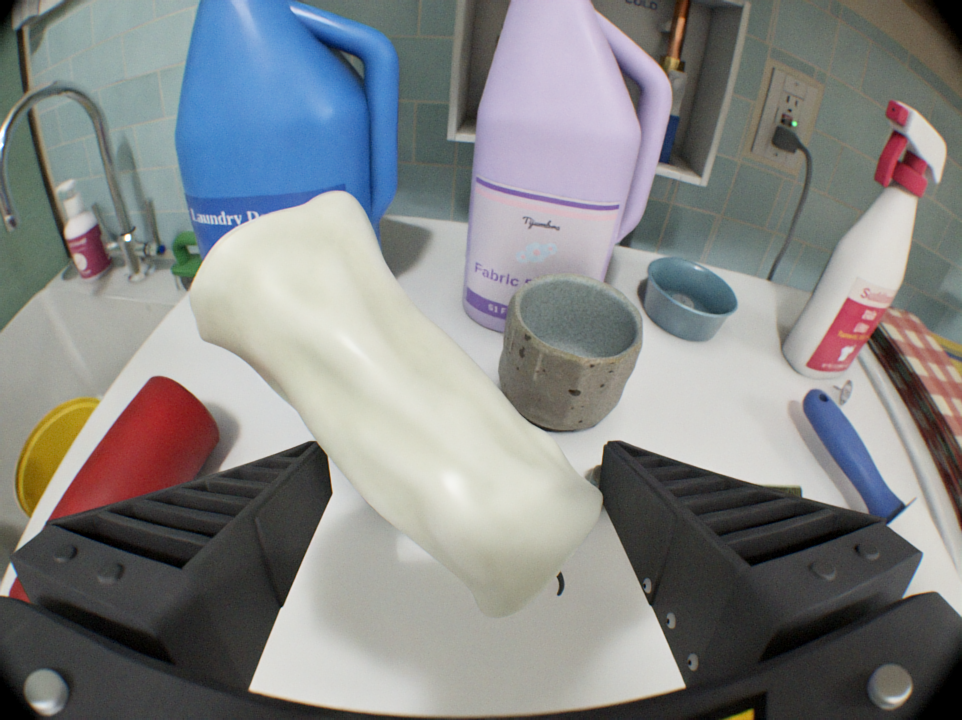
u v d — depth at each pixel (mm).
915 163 178
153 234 499
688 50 342
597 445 251
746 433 263
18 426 465
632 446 108
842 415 230
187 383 256
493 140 230
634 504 89
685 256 520
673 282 372
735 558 51
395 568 188
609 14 334
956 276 411
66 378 600
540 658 159
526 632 169
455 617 173
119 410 230
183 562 55
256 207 220
